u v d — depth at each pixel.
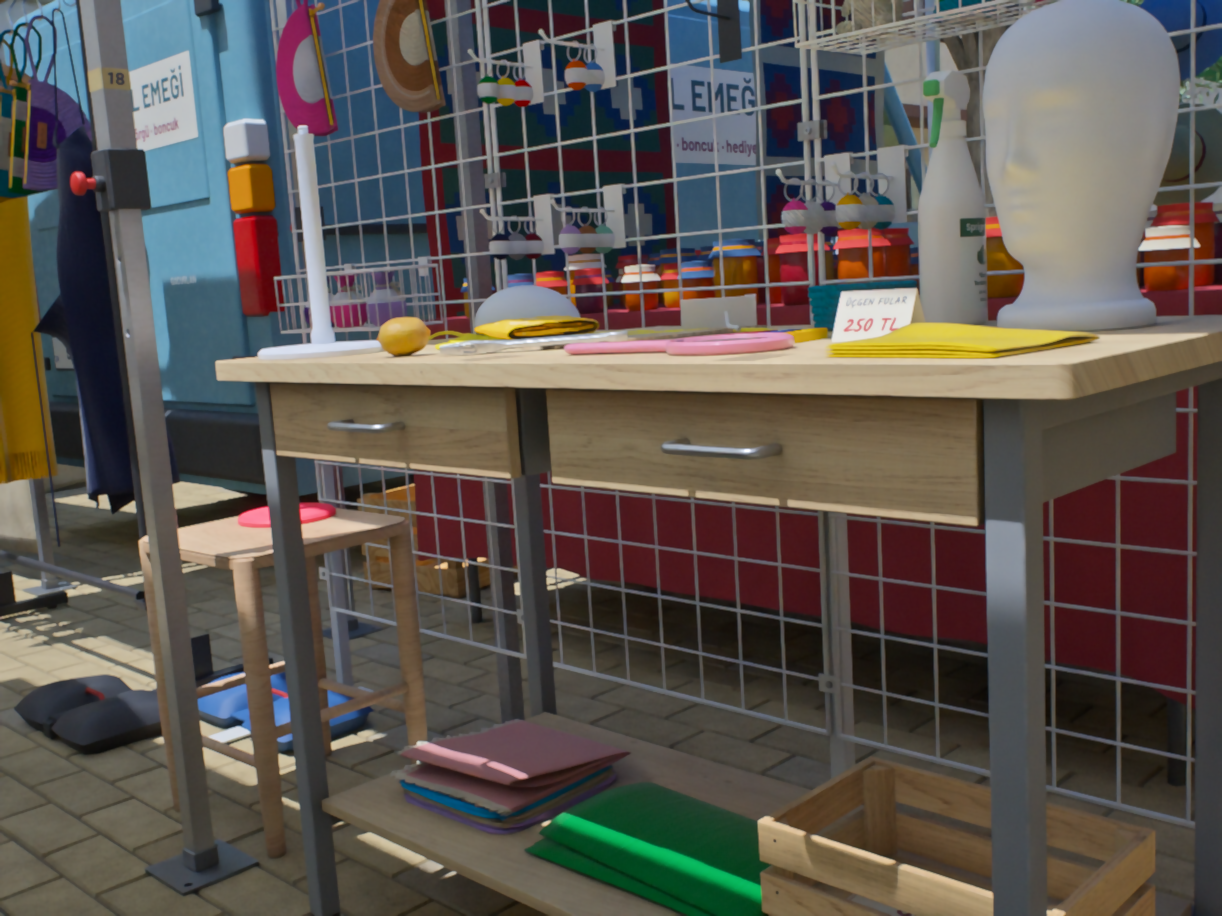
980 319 1.261
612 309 2.817
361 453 1.395
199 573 3.834
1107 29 1.024
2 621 3.384
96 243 2.477
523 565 1.864
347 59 3.593
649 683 2.524
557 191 3.437
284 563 1.552
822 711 2.311
